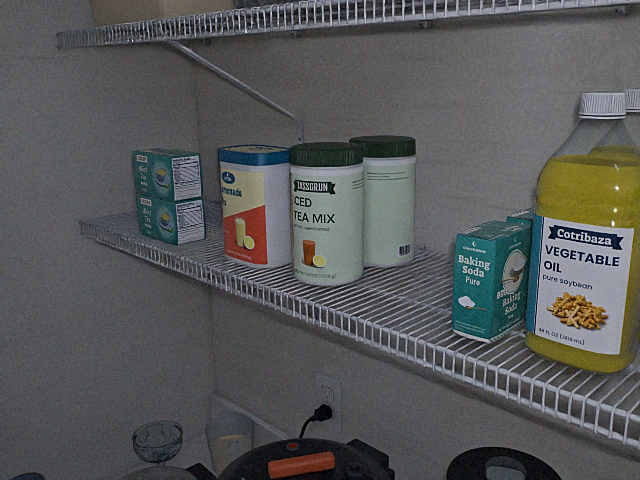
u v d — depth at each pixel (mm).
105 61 1277
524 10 543
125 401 1451
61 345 1317
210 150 1441
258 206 932
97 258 1340
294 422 1416
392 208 920
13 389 1261
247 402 1538
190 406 1588
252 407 1526
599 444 901
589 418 904
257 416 1519
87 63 1252
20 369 1264
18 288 1233
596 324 594
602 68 797
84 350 1356
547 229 610
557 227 601
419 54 988
